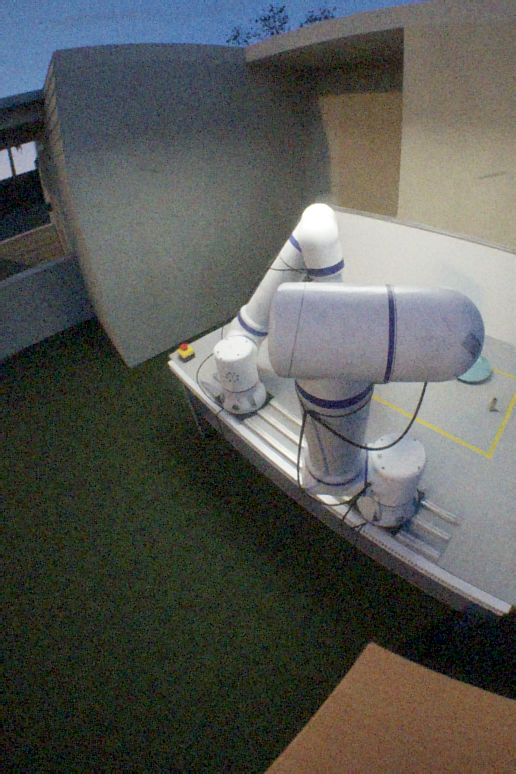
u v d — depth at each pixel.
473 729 0.308
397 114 2.530
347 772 0.256
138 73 1.813
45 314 2.896
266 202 3.170
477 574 0.715
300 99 2.986
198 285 2.903
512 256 1.514
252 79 2.514
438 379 0.403
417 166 1.840
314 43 1.903
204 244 2.808
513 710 0.325
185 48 1.971
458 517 0.895
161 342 2.779
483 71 1.335
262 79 2.585
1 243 3.891
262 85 2.613
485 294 1.699
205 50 2.092
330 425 0.516
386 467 0.779
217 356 1.193
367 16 1.570
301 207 3.555
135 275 2.400
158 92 1.988
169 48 1.884
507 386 1.413
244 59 2.371
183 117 2.221
